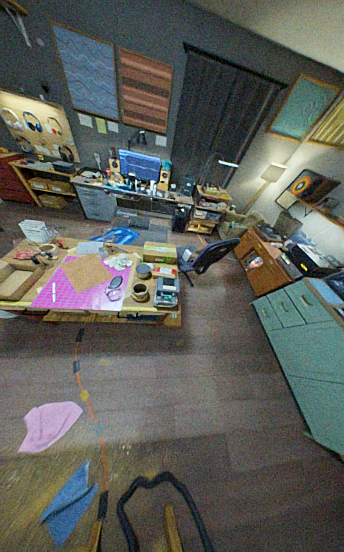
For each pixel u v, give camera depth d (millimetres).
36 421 897
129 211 2898
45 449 844
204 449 968
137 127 1864
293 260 1529
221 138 1950
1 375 1013
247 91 1586
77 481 787
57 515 718
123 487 811
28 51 1386
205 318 1642
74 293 738
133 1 1193
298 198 1740
